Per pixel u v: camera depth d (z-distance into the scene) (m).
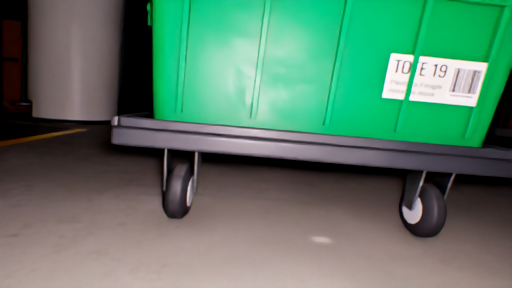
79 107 1.195
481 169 0.308
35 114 1.182
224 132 0.297
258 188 0.542
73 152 0.692
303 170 0.726
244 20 0.296
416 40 0.299
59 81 1.152
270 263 0.291
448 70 0.305
